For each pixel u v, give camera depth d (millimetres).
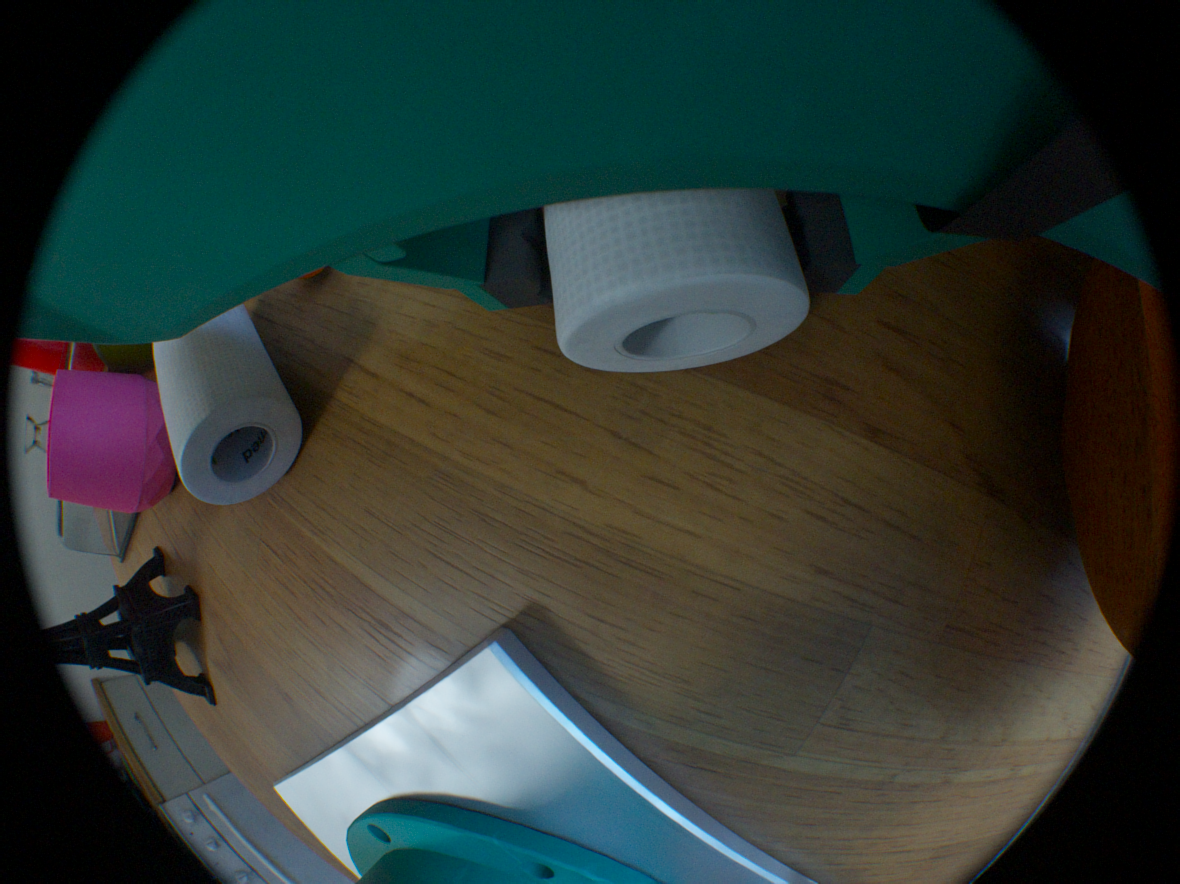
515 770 75
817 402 82
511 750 75
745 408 86
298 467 109
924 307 78
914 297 79
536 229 70
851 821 64
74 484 66
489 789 75
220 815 338
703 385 88
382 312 108
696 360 81
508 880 59
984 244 74
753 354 86
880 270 54
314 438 109
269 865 301
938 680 67
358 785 83
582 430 92
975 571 68
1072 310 64
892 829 59
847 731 71
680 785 77
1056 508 62
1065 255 65
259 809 468
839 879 58
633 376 91
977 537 69
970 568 69
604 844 68
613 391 92
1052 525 62
